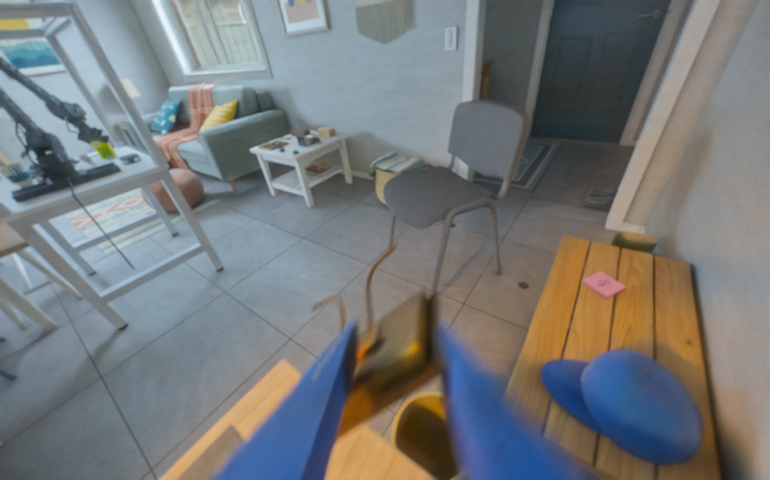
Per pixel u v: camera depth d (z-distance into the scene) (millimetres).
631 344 683
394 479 295
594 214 1894
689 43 1202
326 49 2274
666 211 1338
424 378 121
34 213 1151
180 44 3586
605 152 2675
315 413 88
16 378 1329
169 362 1311
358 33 2047
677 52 1233
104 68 1177
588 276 871
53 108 1367
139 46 3766
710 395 602
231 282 1725
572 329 732
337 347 126
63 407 1188
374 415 127
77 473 985
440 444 930
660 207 1463
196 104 3255
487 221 1960
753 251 618
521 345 1194
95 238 1898
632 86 2517
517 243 1737
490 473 68
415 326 152
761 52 899
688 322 713
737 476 470
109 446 1045
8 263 2189
